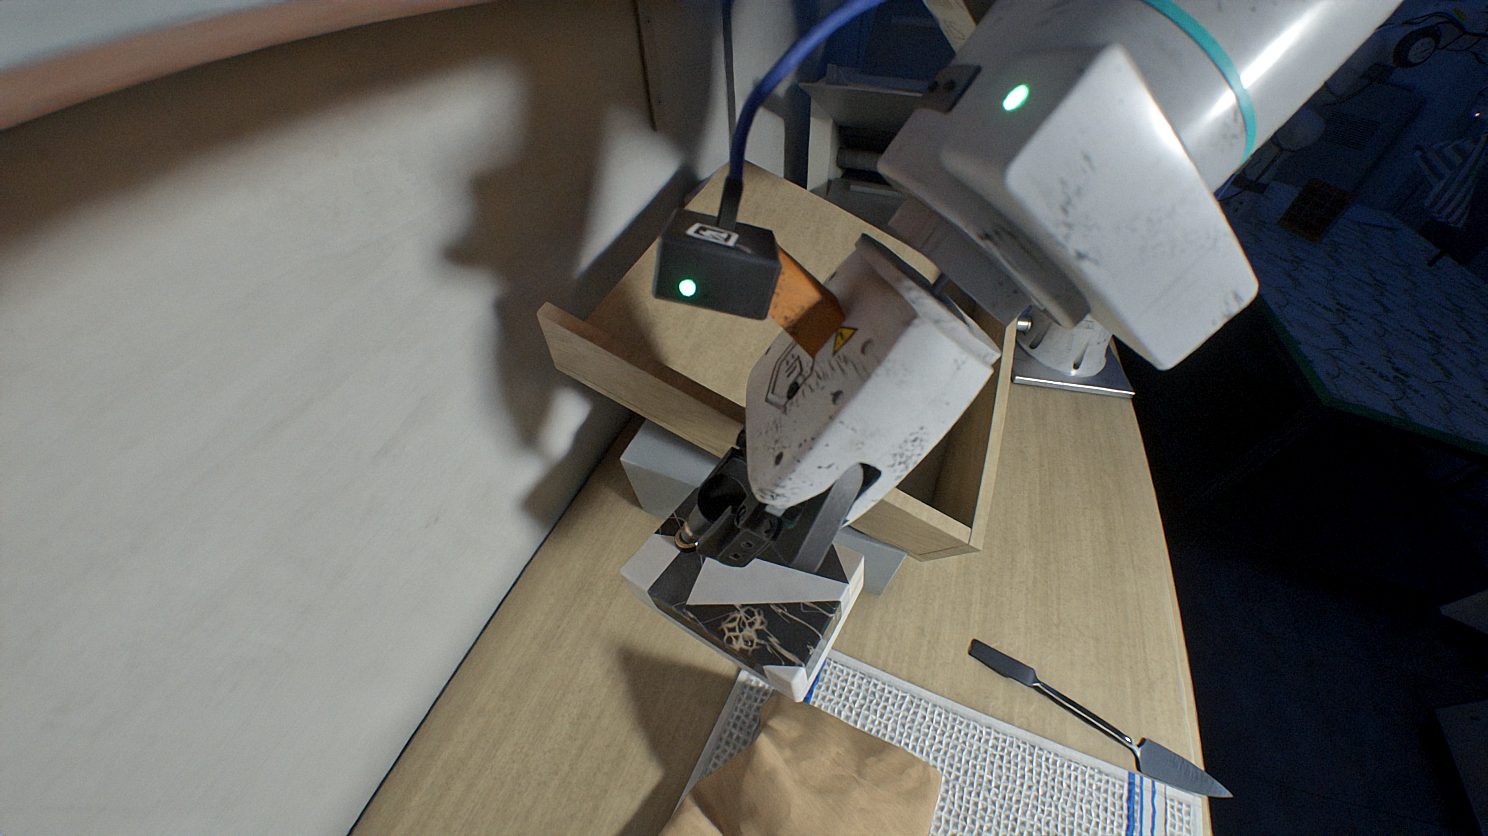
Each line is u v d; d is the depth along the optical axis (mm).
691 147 562
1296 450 1287
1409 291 1026
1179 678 360
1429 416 681
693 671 393
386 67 214
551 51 316
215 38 50
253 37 71
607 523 499
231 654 206
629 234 495
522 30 286
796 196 483
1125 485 509
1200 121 89
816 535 167
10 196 102
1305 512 1126
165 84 134
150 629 168
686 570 293
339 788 284
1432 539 1022
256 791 224
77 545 139
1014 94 90
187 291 162
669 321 375
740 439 252
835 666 391
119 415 148
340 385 244
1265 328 958
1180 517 1148
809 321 164
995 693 369
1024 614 415
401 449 296
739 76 624
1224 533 1108
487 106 283
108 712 152
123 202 133
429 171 260
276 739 235
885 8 816
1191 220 90
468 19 247
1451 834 700
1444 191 972
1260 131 93
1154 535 461
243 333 188
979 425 350
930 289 168
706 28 505
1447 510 1081
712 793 297
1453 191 959
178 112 141
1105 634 394
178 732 182
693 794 315
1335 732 902
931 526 286
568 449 494
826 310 161
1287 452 1284
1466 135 1381
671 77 474
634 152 457
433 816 307
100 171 124
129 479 155
